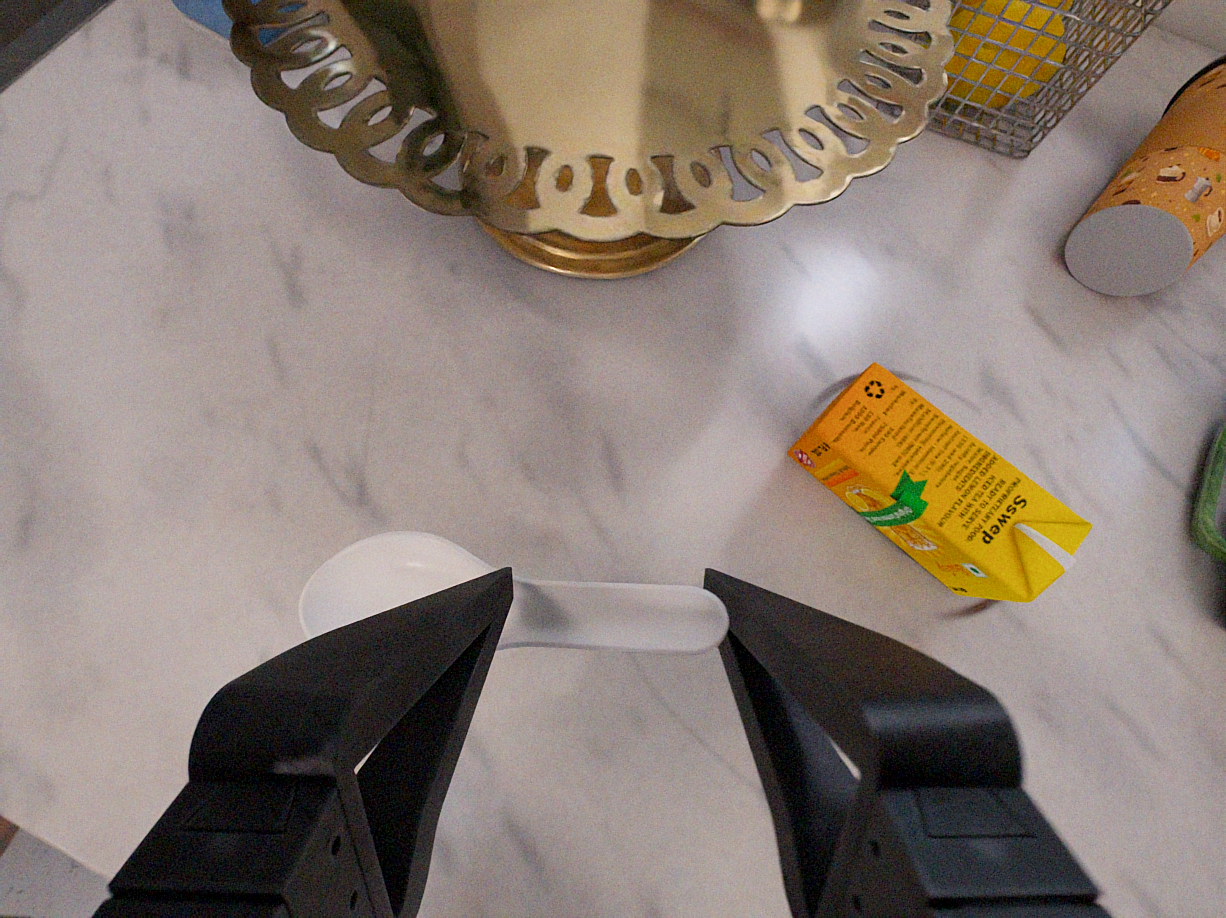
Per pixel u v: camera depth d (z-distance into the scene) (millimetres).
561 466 254
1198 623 250
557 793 210
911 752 64
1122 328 304
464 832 203
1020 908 53
